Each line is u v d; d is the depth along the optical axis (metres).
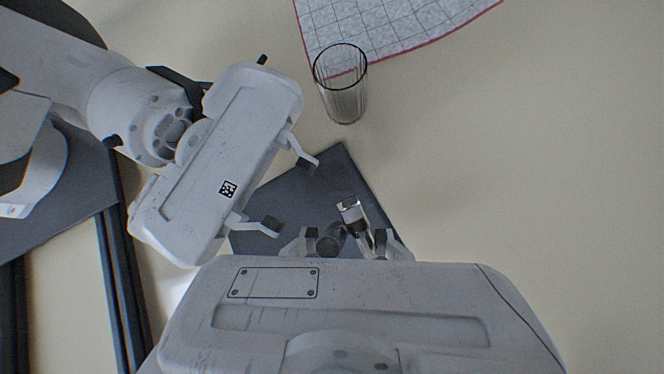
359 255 0.308
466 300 0.126
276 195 0.349
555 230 0.279
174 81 0.223
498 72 0.338
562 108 0.310
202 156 0.213
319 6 0.424
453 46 0.360
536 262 0.275
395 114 0.351
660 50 0.306
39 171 0.372
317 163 0.221
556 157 0.298
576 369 0.246
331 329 0.103
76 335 0.359
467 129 0.326
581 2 0.340
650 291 0.250
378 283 0.139
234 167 0.207
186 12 0.489
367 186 0.330
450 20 0.369
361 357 0.099
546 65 0.328
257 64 0.222
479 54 0.349
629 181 0.277
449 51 0.359
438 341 0.111
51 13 0.164
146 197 0.204
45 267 0.399
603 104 0.302
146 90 0.198
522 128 0.313
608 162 0.286
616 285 0.257
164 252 0.195
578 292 0.261
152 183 0.219
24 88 0.163
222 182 0.205
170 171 0.207
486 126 0.322
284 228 0.335
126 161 0.422
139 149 0.209
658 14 0.317
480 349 0.104
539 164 0.299
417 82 0.357
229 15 0.464
